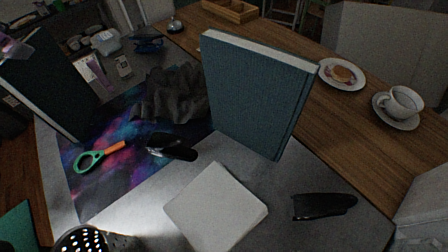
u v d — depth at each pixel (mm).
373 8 1135
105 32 713
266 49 246
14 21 1292
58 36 1655
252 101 315
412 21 1136
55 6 1288
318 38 2348
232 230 341
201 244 329
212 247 325
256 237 343
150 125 503
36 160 1464
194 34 770
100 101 570
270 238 341
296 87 239
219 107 394
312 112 508
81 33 1727
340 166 416
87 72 660
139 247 316
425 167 398
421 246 283
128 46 752
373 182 388
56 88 401
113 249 236
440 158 408
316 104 524
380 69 1332
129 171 429
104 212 375
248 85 292
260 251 329
